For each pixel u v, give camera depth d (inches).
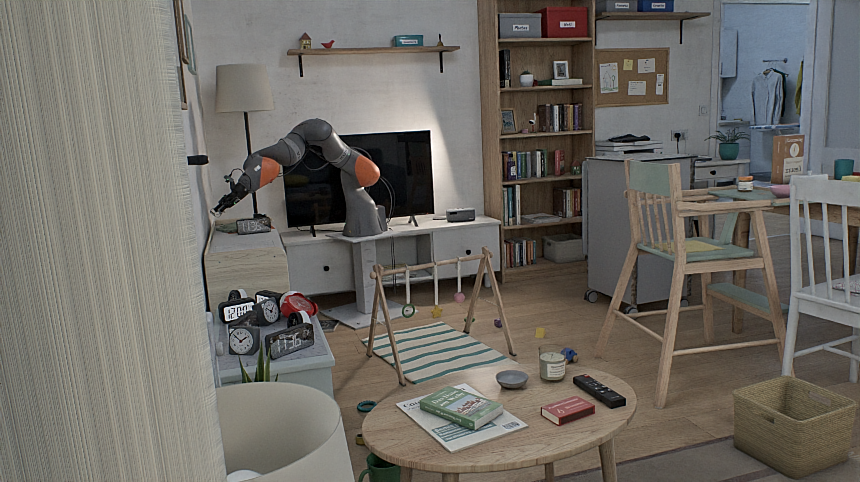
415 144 158.26
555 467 80.21
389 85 162.77
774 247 194.19
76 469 8.53
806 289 90.15
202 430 9.68
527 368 70.39
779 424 74.82
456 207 173.76
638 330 128.04
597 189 140.71
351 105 160.85
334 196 154.61
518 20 158.07
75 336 8.34
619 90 181.59
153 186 8.79
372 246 145.19
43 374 8.17
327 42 156.52
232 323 80.43
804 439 73.07
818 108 200.42
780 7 304.91
